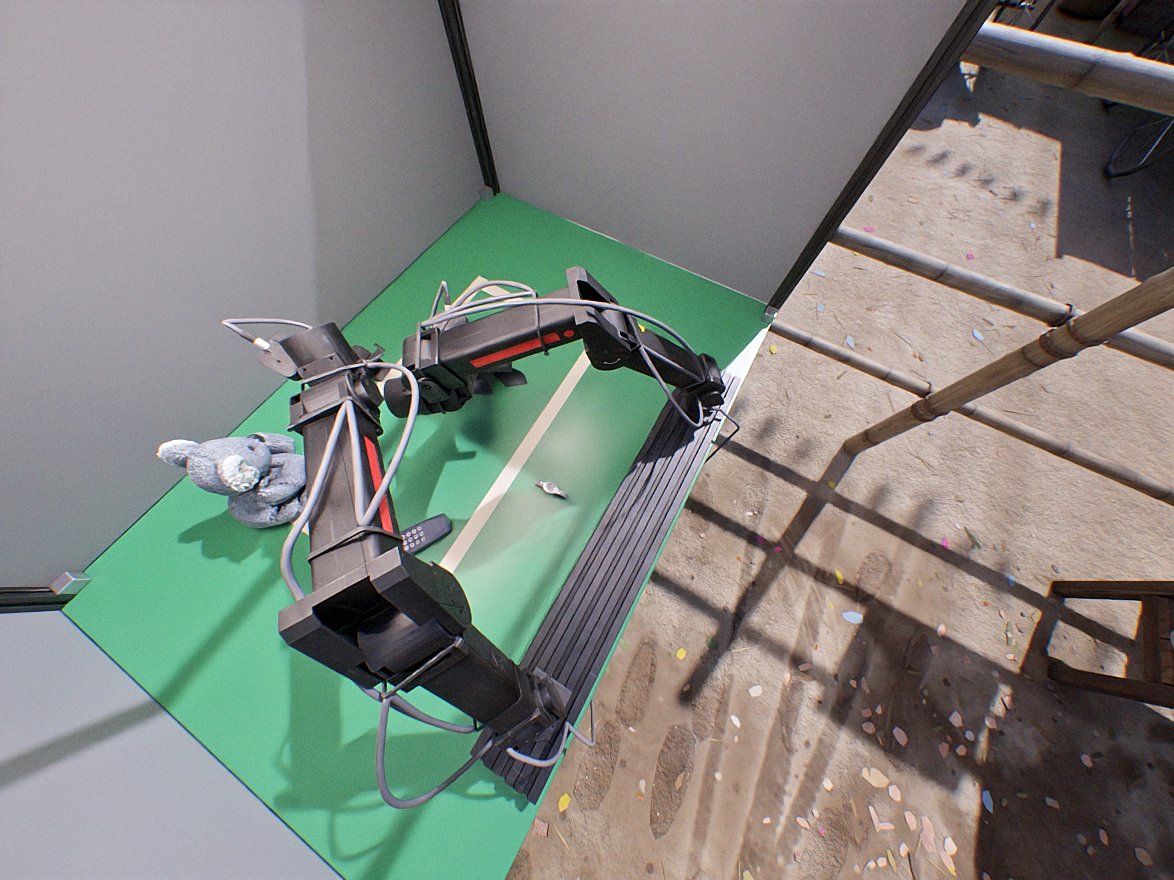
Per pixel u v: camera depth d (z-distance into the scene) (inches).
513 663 17.12
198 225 22.87
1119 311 32.38
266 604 25.48
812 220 28.66
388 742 22.57
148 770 19.53
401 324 35.22
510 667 16.35
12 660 20.57
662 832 45.57
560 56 28.42
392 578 9.97
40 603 24.18
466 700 14.13
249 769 21.96
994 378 42.40
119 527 26.79
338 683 23.73
